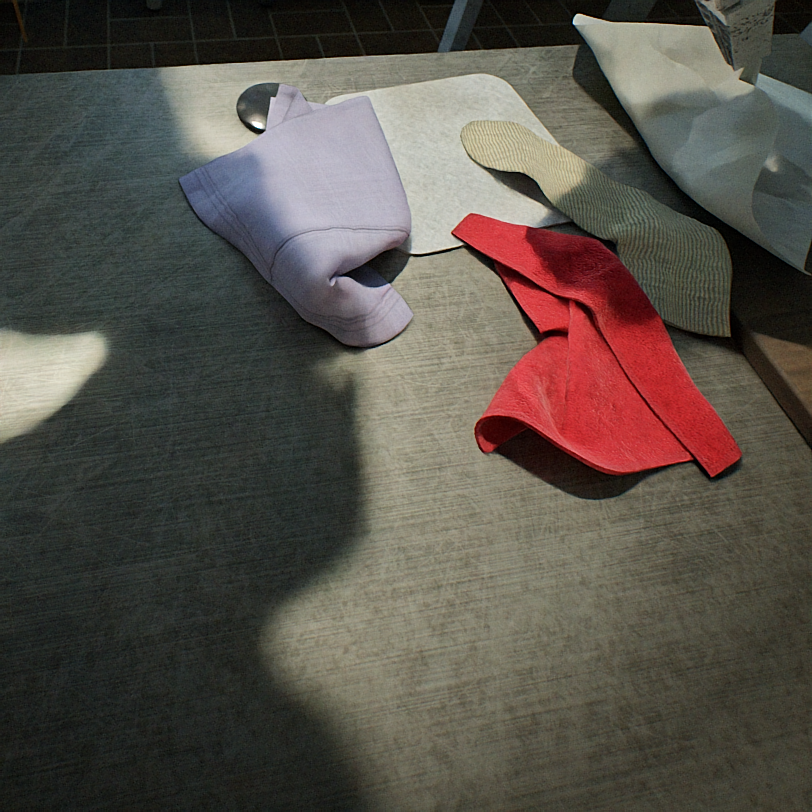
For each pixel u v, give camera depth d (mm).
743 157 421
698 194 437
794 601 298
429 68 543
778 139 471
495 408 331
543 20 2182
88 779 247
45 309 376
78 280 390
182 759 252
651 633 287
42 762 249
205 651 274
